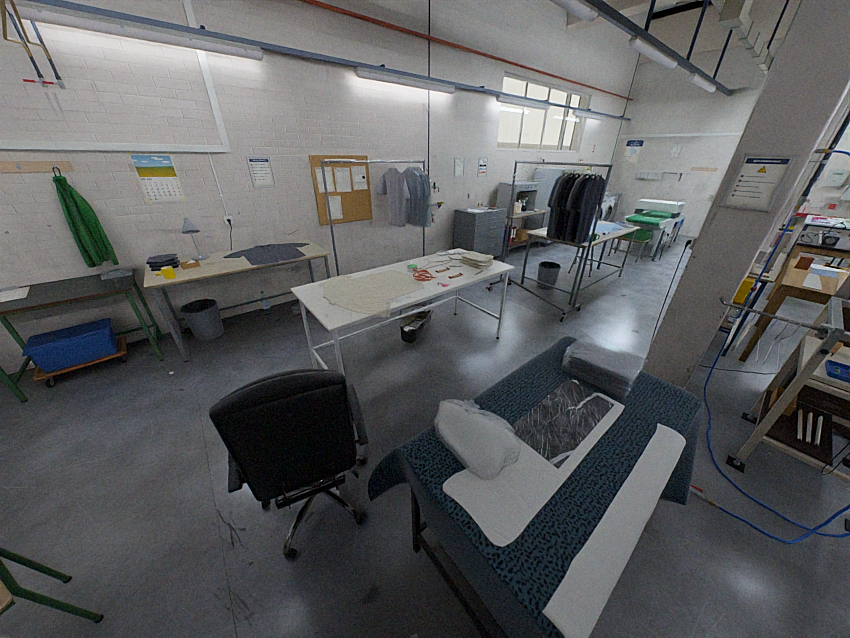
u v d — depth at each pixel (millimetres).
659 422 1323
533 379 1555
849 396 1538
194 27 2603
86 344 2596
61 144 2382
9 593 1039
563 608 768
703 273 2233
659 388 1511
